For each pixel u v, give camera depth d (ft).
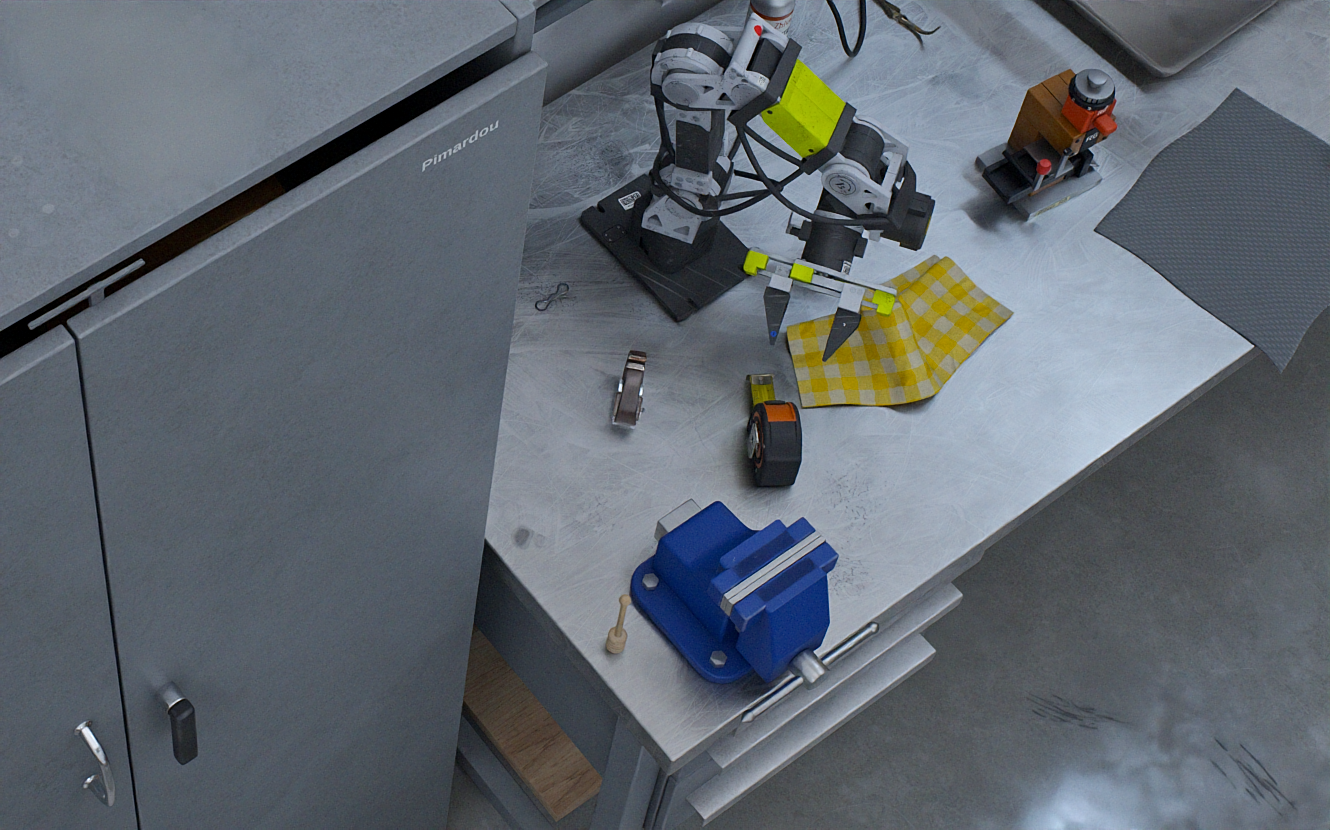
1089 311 9.692
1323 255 9.831
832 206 9.154
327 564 8.201
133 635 7.672
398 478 8.059
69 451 6.616
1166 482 12.553
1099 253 9.842
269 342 6.869
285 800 9.561
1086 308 9.700
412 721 9.812
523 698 11.202
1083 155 9.898
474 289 7.419
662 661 8.876
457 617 9.296
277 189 7.080
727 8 10.535
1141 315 9.682
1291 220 9.925
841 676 9.536
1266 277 9.775
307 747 9.299
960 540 9.141
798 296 9.732
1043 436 9.383
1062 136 9.735
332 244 6.695
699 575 8.701
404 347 7.407
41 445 6.503
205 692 8.335
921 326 9.630
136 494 7.024
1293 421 12.749
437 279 7.223
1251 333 9.626
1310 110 10.232
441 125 6.609
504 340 7.806
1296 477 12.568
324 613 8.481
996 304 9.694
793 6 10.017
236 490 7.396
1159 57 10.378
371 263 6.906
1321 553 12.332
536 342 9.617
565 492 9.254
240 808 9.322
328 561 8.188
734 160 10.096
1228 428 12.726
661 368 9.551
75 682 7.656
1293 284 9.755
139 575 7.401
